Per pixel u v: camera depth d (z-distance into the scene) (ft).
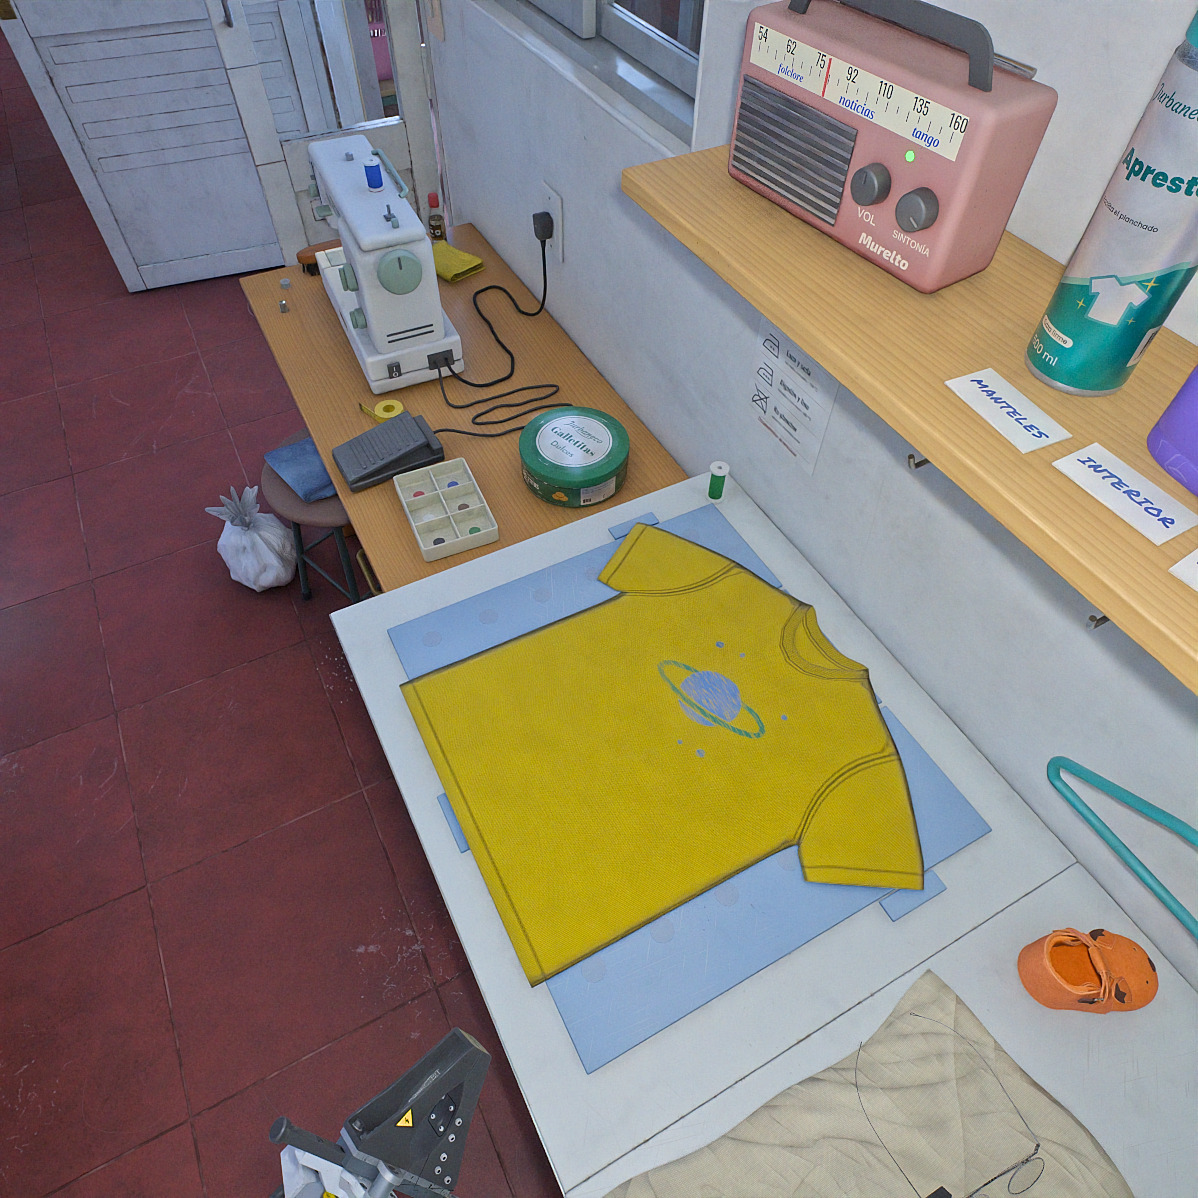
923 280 1.893
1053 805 2.791
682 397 4.096
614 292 4.346
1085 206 1.953
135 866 5.477
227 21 4.862
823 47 1.850
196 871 5.460
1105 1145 2.260
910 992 2.496
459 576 3.513
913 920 2.633
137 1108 4.620
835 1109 2.305
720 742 2.973
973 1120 2.292
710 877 2.671
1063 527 1.478
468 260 5.552
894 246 1.918
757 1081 2.348
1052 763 2.471
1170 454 1.546
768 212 2.193
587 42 4.005
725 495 3.834
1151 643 1.367
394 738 3.025
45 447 8.057
